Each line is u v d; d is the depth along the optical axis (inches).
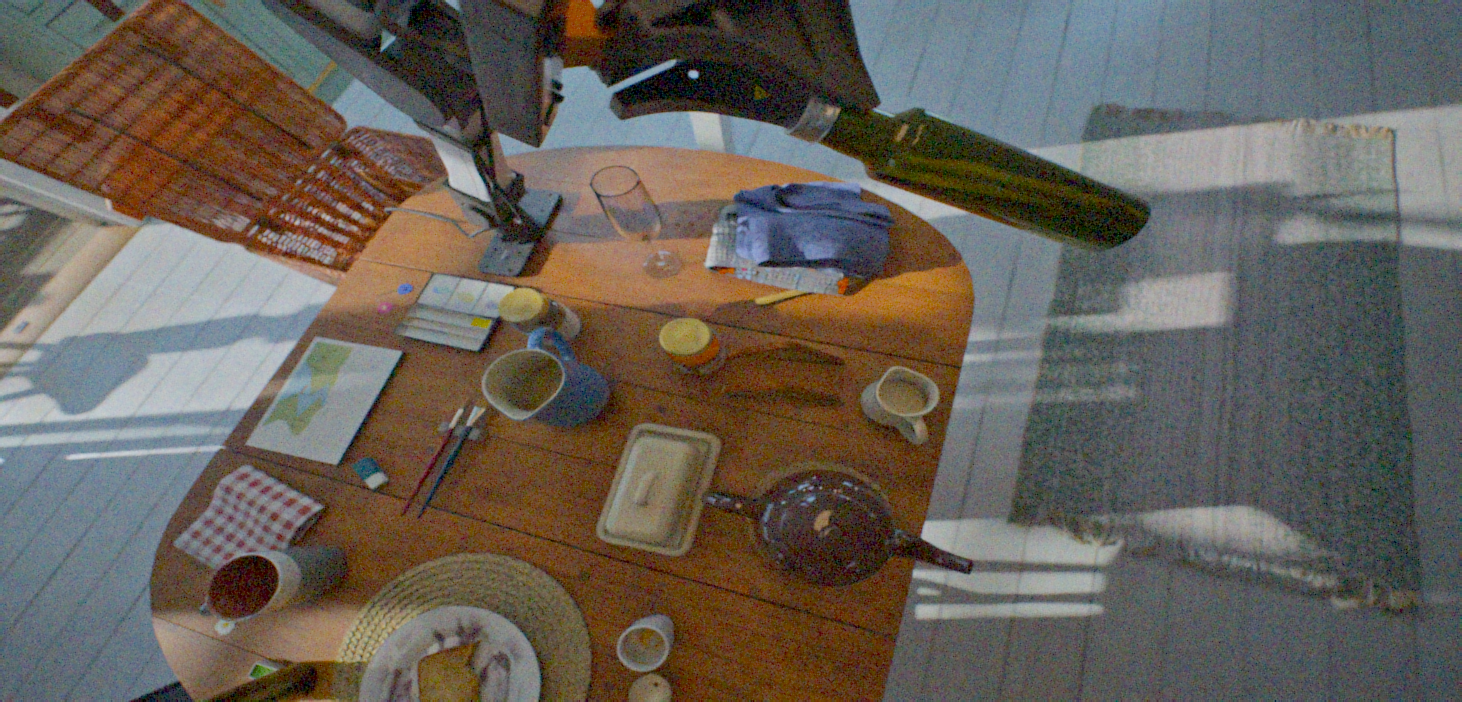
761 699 19.64
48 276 71.67
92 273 70.73
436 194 31.59
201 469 57.52
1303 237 54.23
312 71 74.95
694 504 22.23
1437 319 49.84
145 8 28.77
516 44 6.44
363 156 43.27
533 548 22.70
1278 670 40.69
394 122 76.54
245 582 21.46
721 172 29.96
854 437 23.11
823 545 16.54
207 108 32.33
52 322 68.20
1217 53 65.36
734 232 25.84
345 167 40.42
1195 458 47.01
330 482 24.91
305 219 39.18
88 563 54.59
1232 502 45.36
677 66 9.58
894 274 26.14
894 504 21.83
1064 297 54.43
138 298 68.34
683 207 29.23
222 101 32.80
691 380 25.01
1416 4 65.07
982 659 43.02
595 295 27.49
